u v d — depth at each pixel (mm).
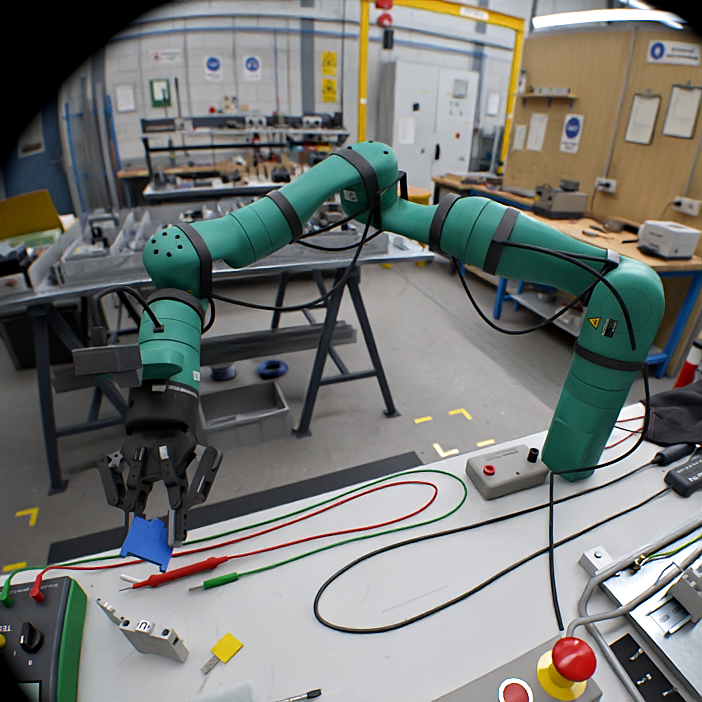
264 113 4830
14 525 1492
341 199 630
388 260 1704
